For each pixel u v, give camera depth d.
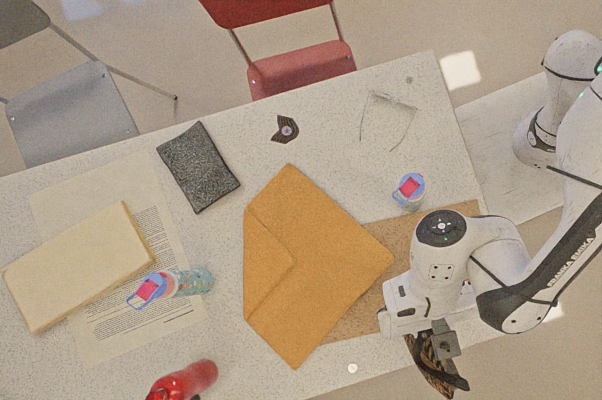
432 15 1.836
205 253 0.978
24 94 1.312
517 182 1.057
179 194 0.994
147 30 1.827
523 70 1.808
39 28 1.157
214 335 0.957
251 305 0.949
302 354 0.939
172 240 0.981
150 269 0.974
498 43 1.822
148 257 0.946
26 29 1.143
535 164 1.041
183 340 0.956
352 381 0.946
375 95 1.022
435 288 0.565
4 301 0.965
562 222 0.439
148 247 0.973
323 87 1.025
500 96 1.083
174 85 1.798
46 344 0.955
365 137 1.010
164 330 0.958
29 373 0.947
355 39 1.823
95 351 0.953
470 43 1.821
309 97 1.022
